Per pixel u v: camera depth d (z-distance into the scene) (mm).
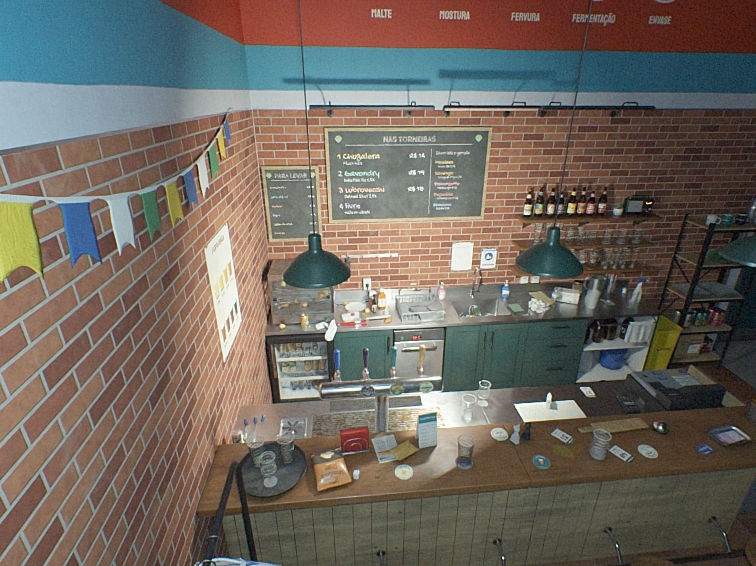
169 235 1790
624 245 4231
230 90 2919
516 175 4091
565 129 3967
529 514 2603
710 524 2832
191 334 2001
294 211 3984
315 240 1778
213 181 2444
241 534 2408
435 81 3685
